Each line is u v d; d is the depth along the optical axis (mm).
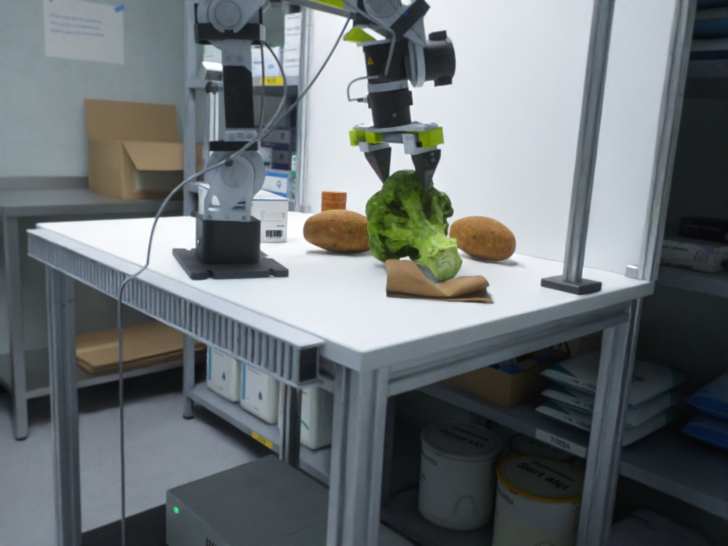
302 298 789
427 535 1631
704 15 1127
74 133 2634
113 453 2193
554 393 1369
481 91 1214
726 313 1520
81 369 2454
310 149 1580
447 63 918
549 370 1379
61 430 1275
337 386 656
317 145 1560
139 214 2874
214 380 2406
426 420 2232
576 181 895
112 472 2075
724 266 1175
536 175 1149
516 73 1158
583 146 888
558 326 866
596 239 1081
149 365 2533
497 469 1557
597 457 1069
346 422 662
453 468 1626
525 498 1465
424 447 1687
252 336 686
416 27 889
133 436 2319
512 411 1433
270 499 1323
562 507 1452
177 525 1314
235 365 2307
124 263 940
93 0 2593
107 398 2622
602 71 868
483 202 1234
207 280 852
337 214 1070
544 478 1530
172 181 2516
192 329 773
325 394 2007
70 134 2624
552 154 1123
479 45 1208
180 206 2464
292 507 1300
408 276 818
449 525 1657
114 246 1045
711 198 1521
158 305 830
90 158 2571
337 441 664
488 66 1198
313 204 1591
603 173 1061
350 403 644
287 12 2561
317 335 655
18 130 2497
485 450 1652
